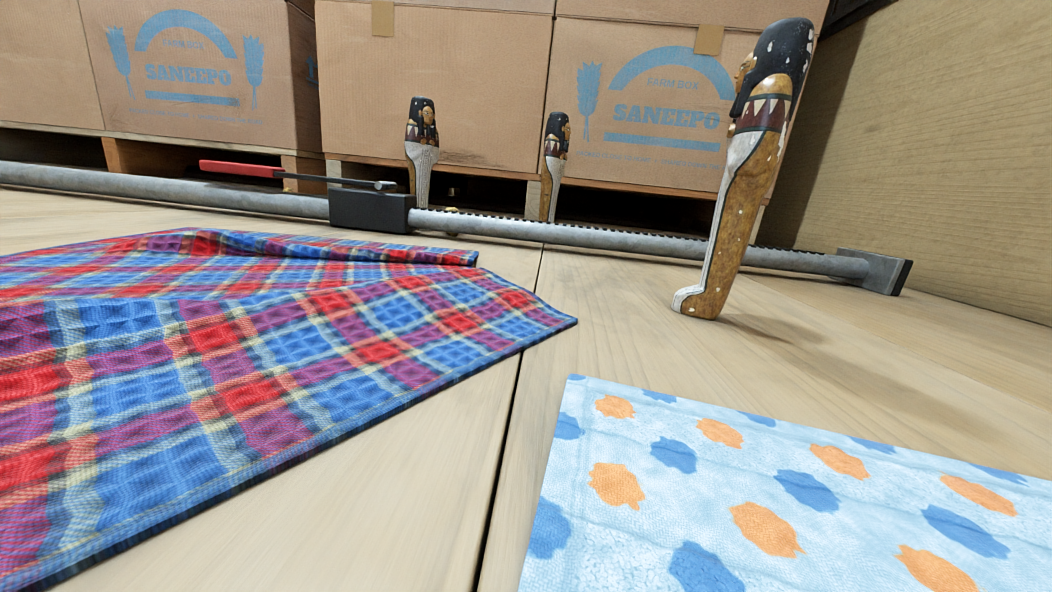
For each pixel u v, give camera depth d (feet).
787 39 0.685
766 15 2.084
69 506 0.261
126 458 0.308
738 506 0.329
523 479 0.343
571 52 2.238
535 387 0.506
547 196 1.822
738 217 0.802
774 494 0.347
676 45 2.175
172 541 0.254
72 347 0.423
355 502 0.301
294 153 2.610
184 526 0.265
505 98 2.357
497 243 1.725
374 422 0.395
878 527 0.321
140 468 0.299
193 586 0.229
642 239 1.606
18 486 0.271
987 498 0.370
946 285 1.557
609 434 0.411
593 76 2.262
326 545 0.264
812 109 2.551
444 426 0.406
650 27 2.167
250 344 0.506
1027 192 1.321
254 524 0.273
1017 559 0.302
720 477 0.362
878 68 2.039
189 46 2.461
